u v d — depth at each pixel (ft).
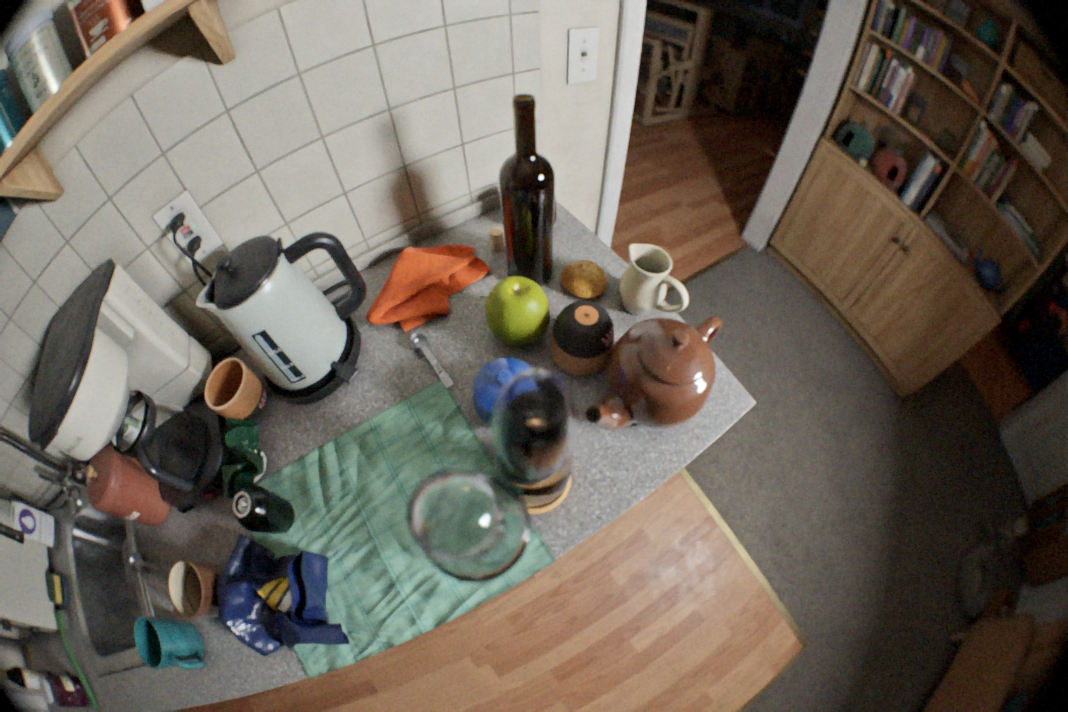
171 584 0.957
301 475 1.530
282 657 1.095
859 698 2.334
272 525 1.251
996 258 2.360
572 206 2.844
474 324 1.914
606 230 3.248
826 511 3.912
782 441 4.487
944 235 2.885
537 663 3.351
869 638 2.813
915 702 1.835
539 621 3.609
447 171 1.996
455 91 1.614
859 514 3.797
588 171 2.621
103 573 1.309
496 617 3.645
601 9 1.540
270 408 1.709
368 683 3.162
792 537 3.816
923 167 2.692
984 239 2.479
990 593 2.129
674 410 1.324
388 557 1.358
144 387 1.301
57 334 0.758
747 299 5.728
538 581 3.848
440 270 2.001
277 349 1.405
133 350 1.143
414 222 2.152
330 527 1.414
